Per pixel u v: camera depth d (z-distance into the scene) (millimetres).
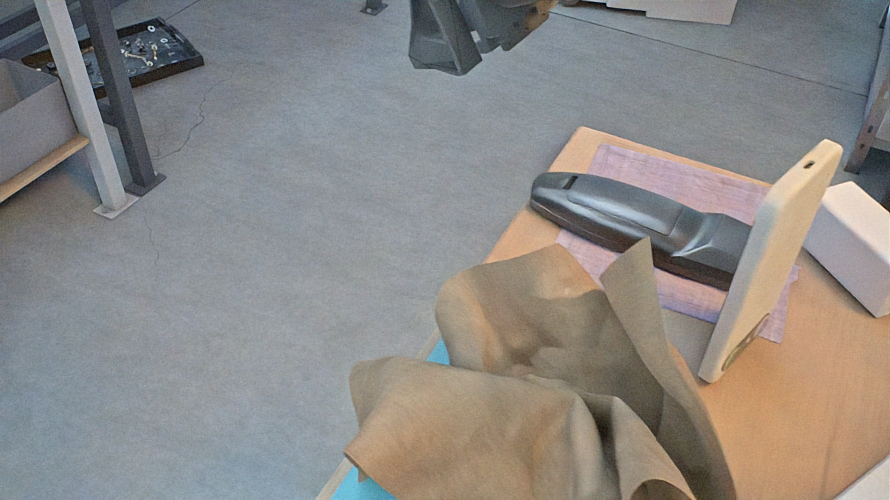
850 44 2680
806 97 2422
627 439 359
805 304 543
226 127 2182
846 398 486
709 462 376
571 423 392
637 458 337
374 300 1737
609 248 570
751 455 454
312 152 2116
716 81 2468
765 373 498
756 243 405
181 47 2468
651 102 2365
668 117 2310
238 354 1613
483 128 2230
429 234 1900
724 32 2704
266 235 1873
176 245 1836
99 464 1420
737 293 430
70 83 1672
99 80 2313
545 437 400
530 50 2559
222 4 2698
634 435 362
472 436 377
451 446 379
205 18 2622
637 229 555
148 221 1891
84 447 1443
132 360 1590
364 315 1704
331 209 1951
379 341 1653
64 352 1598
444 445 377
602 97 2374
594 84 2425
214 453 1446
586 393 419
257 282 1761
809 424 471
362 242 1870
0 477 1393
